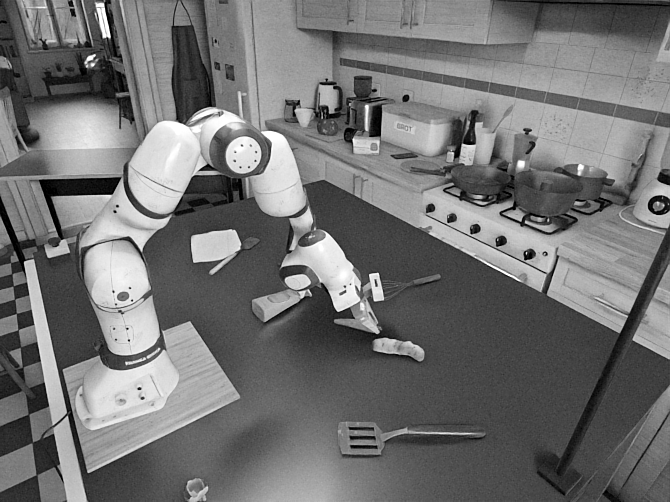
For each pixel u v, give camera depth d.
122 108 6.748
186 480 0.802
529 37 1.824
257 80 2.675
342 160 2.259
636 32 1.528
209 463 0.833
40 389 1.978
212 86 3.589
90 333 1.156
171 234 1.656
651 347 1.253
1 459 1.665
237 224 1.736
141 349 0.889
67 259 1.473
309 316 1.232
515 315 1.244
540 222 1.557
